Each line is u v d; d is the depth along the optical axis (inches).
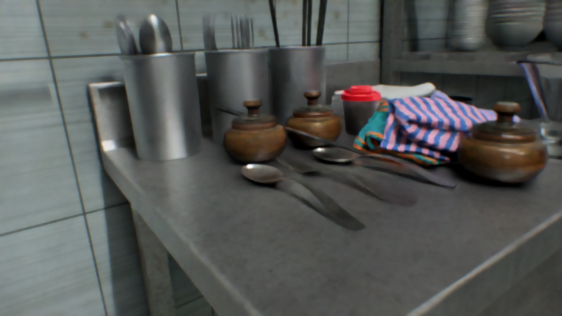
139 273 27.28
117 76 23.47
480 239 11.06
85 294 25.35
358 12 33.91
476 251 10.46
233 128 18.60
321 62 24.33
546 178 15.42
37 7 20.38
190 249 11.45
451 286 9.07
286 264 10.21
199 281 11.36
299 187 15.55
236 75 21.17
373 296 8.81
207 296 11.00
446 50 39.53
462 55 29.88
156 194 15.43
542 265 15.90
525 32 34.54
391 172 16.84
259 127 18.05
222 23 26.68
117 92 22.52
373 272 9.71
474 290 9.67
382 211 13.10
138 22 23.47
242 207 13.88
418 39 39.66
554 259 16.69
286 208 13.64
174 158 19.96
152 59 18.27
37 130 21.65
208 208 13.91
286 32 29.95
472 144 14.98
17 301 23.04
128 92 19.41
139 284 27.47
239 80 21.28
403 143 17.65
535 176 14.46
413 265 9.94
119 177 19.47
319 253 10.68
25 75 20.74
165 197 15.09
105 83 22.06
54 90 21.69
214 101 22.19
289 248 11.00
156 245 24.35
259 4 28.03
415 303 8.52
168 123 19.35
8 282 22.52
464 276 9.42
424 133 17.22
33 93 21.14
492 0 35.40
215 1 26.03
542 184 14.84
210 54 21.29
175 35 24.97
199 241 11.60
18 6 19.90
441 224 12.03
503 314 14.47
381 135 18.78
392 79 36.07
